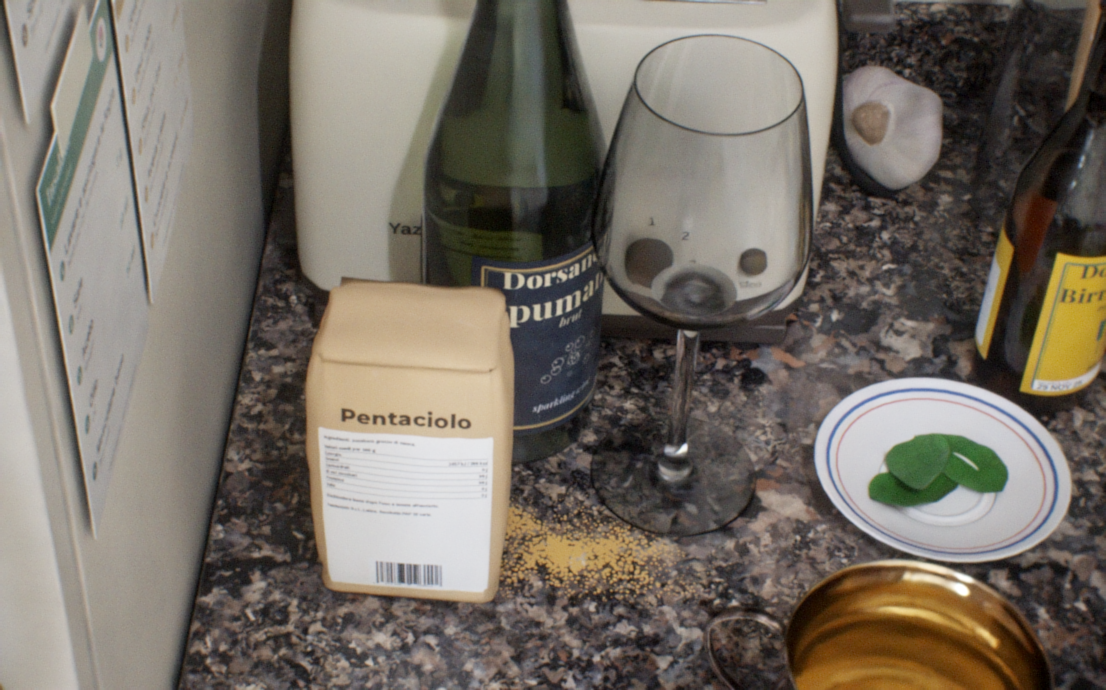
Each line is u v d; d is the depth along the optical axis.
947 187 1.140
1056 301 0.957
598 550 0.935
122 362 0.718
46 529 0.643
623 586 0.920
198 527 0.926
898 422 0.990
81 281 0.648
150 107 0.750
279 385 1.006
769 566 0.932
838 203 1.126
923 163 1.107
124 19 0.699
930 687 0.856
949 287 1.078
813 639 0.814
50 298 0.624
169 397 0.836
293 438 0.980
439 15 0.909
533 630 0.899
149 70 0.746
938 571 0.808
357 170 0.960
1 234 0.570
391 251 0.991
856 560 0.936
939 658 0.847
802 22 0.917
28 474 0.626
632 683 0.880
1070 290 0.951
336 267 1.006
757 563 0.933
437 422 0.827
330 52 0.924
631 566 0.928
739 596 0.918
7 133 0.567
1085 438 1.000
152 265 0.766
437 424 0.827
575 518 0.949
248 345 1.027
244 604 0.905
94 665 0.721
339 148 0.955
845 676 0.858
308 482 0.959
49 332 0.624
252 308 1.071
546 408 0.944
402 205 0.971
